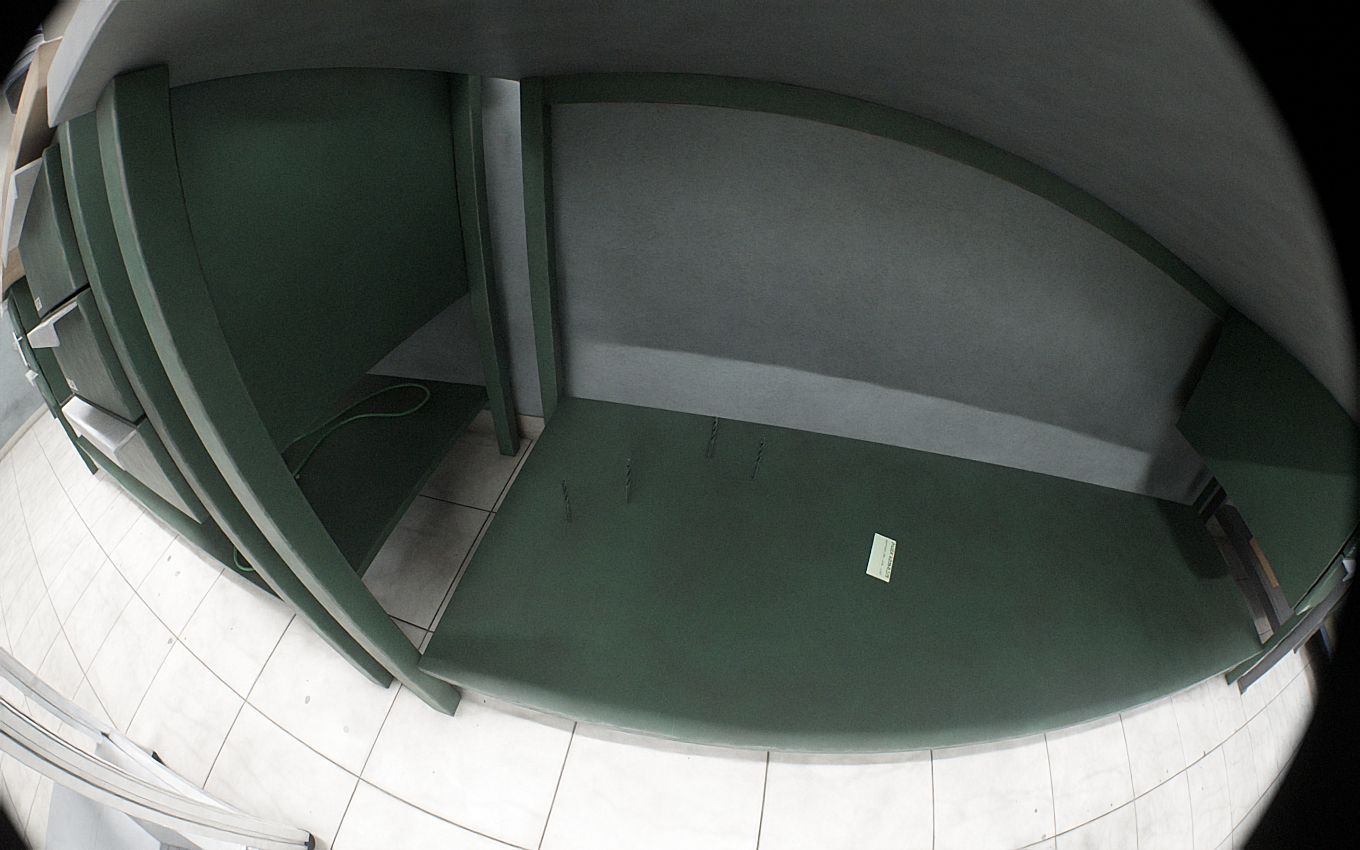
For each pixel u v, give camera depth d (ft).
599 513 2.230
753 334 2.641
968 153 1.437
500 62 1.220
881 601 1.807
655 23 0.805
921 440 2.825
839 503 2.308
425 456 2.517
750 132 1.871
